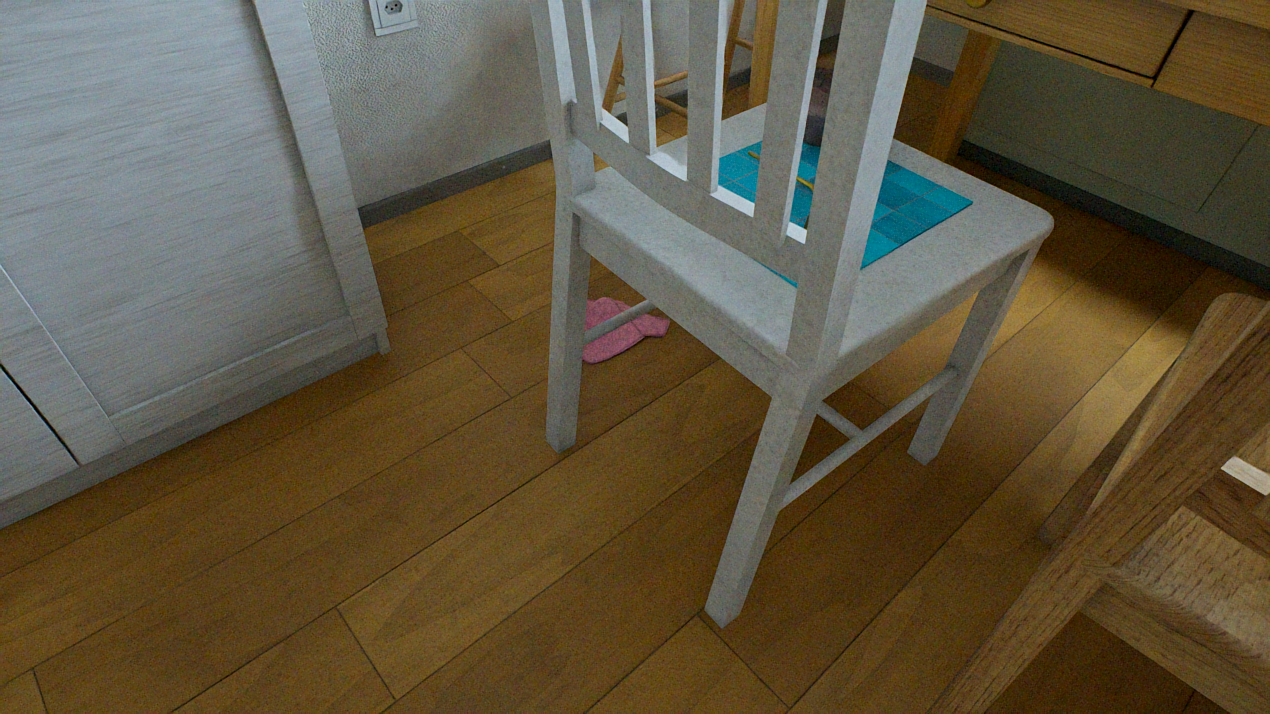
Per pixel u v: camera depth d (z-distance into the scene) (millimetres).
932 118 2084
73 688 881
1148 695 933
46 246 855
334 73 1366
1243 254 1537
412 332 1350
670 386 1281
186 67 851
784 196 582
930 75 2257
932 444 1145
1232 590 530
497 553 1032
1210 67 753
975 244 830
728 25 2020
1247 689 523
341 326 1185
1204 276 1588
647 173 709
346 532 1045
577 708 887
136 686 885
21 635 924
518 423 1204
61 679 888
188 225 947
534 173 1774
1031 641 621
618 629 960
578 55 708
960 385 1052
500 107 1656
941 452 1201
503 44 1574
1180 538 559
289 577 992
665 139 1927
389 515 1068
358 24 1348
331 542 1033
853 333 711
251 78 903
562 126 799
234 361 1098
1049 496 1148
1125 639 575
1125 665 959
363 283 1168
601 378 1287
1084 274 1575
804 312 635
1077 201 1759
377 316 1223
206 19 838
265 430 1171
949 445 1213
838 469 1166
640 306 1110
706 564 1034
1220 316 755
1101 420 1269
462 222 1611
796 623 977
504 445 1170
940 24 2180
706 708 894
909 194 897
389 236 1561
